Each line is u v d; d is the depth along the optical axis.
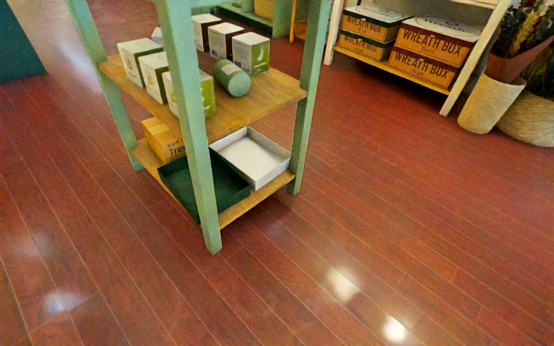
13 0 2.614
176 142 0.994
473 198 1.209
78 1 0.751
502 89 1.408
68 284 0.813
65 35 2.151
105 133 1.331
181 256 0.905
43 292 0.793
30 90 1.548
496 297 0.888
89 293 0.799
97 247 0.903
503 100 1.438
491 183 1.291
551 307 0.881
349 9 1.896
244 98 0.765
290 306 0.818
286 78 0.876
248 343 0.739
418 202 1.166
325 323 0.790
